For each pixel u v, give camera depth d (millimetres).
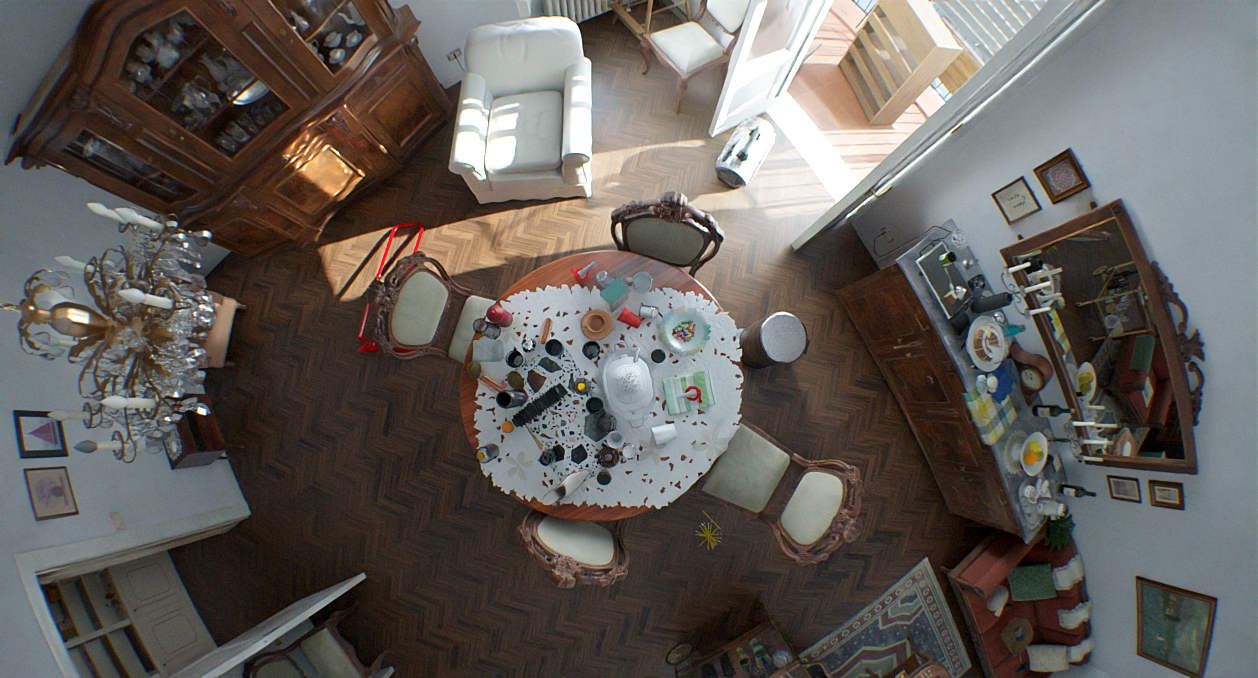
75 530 1018
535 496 1992
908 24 2213
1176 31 437
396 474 2738
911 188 2253
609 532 2110
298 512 2671
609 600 2646
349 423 2777
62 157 921
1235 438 634
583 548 1885
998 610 2176
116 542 1286
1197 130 545
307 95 1918
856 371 2869
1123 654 1336
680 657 2481
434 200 3000
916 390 2486
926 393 2391
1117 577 1469
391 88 2370
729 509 2740
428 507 2712
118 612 1605
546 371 2071
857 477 1847
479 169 2561
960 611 2602
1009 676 2091
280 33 1463
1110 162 994
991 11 1210
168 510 1853
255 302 2885
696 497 2750
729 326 2109
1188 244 760
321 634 2098
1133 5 541
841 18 3315
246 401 2776
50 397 1162
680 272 2143
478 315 2379
